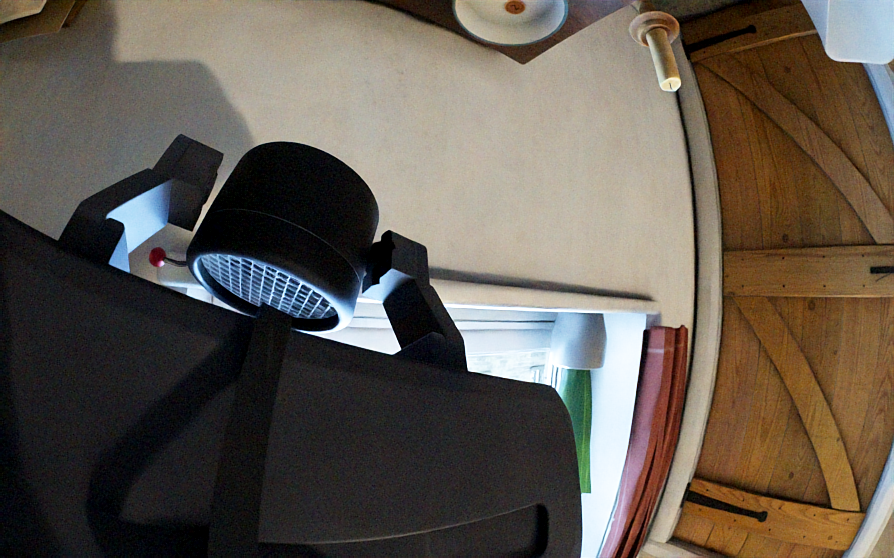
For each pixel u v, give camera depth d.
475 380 0.084
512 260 0.441
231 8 0.239
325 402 0.053
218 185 0.257
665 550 0.722
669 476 0.811
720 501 0.641
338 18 0.309
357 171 0.331
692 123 0.849
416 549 0.051
